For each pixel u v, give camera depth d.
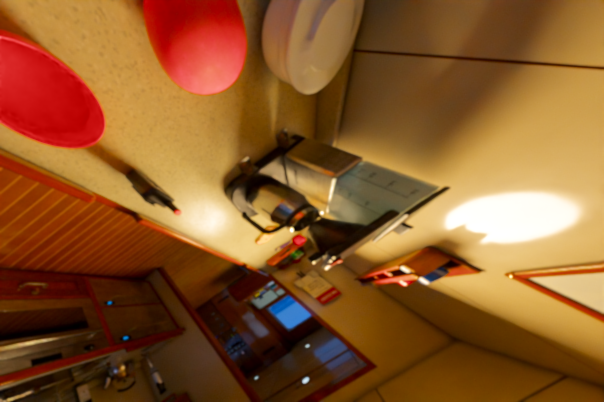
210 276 3.039
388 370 1.121
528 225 0.318
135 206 0.359
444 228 0.449
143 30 0.193
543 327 0.500
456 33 0.207
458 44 0.212
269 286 3.177
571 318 0.415
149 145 0.285
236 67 0.191
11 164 0.202
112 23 0.180
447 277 0.612
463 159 0.302
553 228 0.297
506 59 0.199
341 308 1.313
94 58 0.191
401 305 1.209
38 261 1.189
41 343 0.872
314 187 0.438
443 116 0.274
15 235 0.994
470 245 0.438
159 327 1.495
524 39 0.183
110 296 1.412
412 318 1.168
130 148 0.275
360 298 1.296
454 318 0.843
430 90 0.260
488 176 0.298
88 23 0.173
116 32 0.186
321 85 0.270
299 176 0.443
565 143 0.219
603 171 0.217
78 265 1.389
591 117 0.193
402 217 0.303
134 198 0.344
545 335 0.521
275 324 3.977
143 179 0.270
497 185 0.300
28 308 0.958
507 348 0.736
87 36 0.179
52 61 0.179
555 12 0.163
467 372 0.842
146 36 0.198
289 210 0.403
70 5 0.162
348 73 0.308
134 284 1.743
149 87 0.231
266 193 0.427
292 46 0.209
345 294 1.335
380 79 0.289
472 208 0.360
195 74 0.184
